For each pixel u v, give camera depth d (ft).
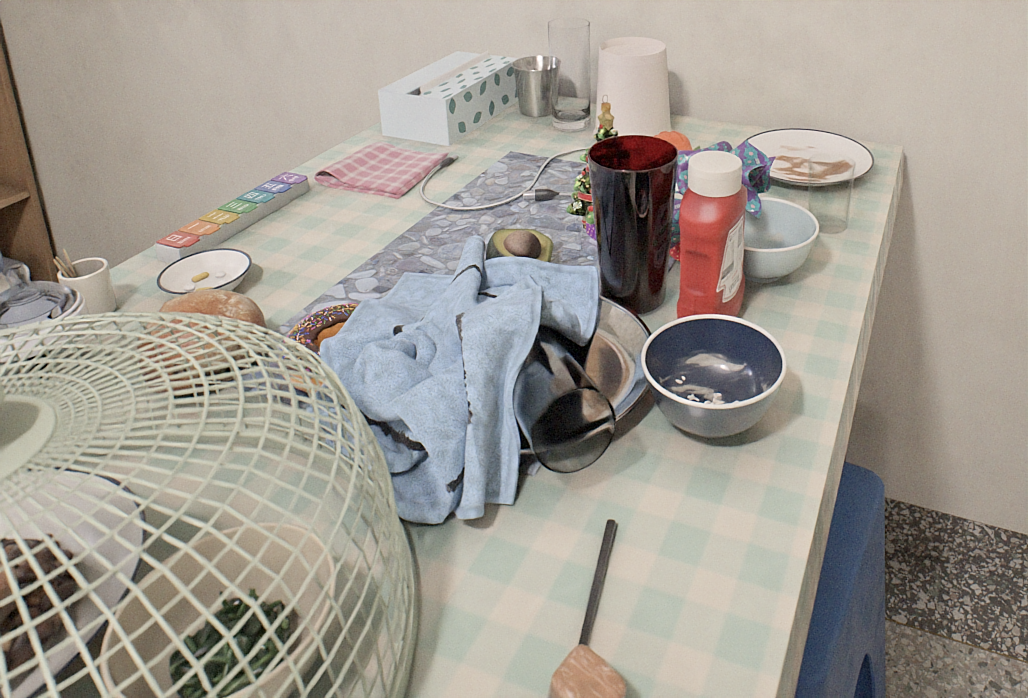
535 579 1.806
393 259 3.004
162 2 5.487
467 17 4.733
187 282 2.833
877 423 4.605
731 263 2.575
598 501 2.004
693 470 2.097
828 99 4.164
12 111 6.158
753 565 1.842
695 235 2.473
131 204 6.180
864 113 4.124
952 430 4.464
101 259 2.694
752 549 1.881
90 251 6.506
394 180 3.567
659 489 2.040
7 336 1.875
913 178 4.136
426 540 1.897
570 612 1.734
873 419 4.606
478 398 1.976
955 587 4.563
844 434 2.369
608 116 3.060
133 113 5.888
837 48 4.075
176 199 5.998
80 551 1.814
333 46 5.116
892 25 3.955
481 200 3.437
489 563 1.842
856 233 3.222
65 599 1.665
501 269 2.709
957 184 4.071
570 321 2.305
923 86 3.989
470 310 2.175
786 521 1.953
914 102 4.025
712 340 2.395
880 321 4.420
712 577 1.813
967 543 4.628
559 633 1.691
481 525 1.936
